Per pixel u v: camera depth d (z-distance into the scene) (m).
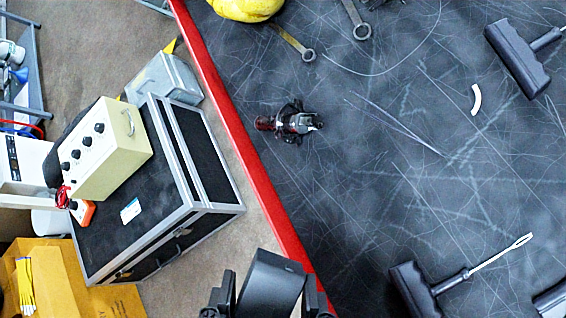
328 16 0.466
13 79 2.463
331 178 0.440
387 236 0.403
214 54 0.544
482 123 0.369
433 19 0.404
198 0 0.575
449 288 0.354
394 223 0.401
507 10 0.364
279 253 1.388
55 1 2.483
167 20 1.821
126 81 1.907
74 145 1.306
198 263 1.552
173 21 1.799
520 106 0.352
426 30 0.406
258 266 0.249
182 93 1.543
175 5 0.553
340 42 0.454
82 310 1.416
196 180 1.321
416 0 0.415
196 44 0.533
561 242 0.318
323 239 0.436
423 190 0.391
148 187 1.327
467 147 0.374
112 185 1.357
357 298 0.409
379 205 0.411
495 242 0.350
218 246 1.515
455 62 0.388
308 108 0.464
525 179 0.343
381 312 0.394
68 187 1.279
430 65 0.401
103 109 1.244
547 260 0.322
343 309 0.414
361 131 0.430
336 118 0.446
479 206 0.362
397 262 0.394
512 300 0.333
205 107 1.628
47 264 1.340
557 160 0.329
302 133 0.435
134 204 1.351
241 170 1.505
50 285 1.300
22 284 1.330
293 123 0.431
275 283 0.248
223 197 1.395
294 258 0.417
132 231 1.343
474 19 0.381
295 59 0.481
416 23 0.413
